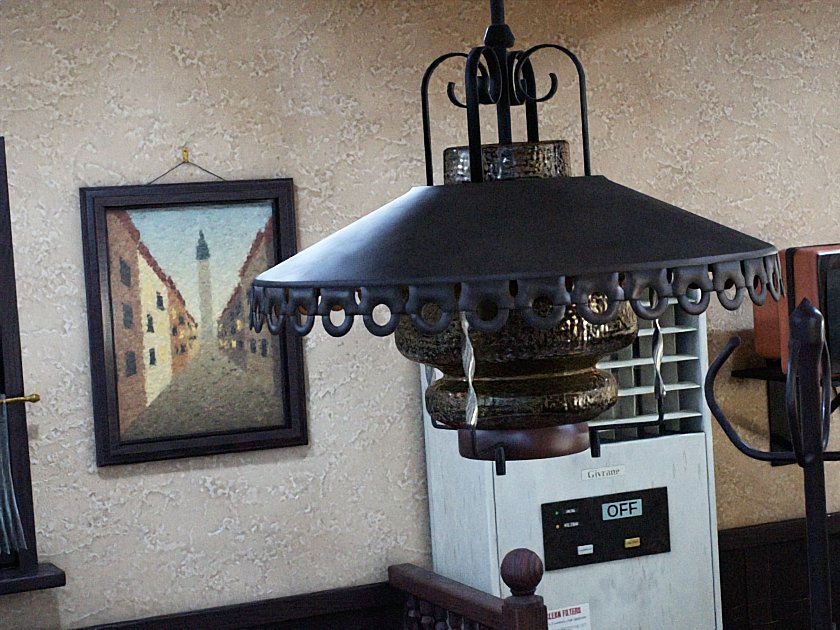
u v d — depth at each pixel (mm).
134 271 4100
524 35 4475
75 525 4081
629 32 4589
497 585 4127
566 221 1411
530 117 1606
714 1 4683
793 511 4833
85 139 4060
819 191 4830
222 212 4175
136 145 4106
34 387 4035
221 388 4189
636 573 4268
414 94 4366
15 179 4002
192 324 4157
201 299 4163
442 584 4101
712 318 4714
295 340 4238
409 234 1426
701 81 4677
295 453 4280
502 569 3754
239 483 4228
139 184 4111
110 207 4068
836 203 4852
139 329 4109
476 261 1361
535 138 1606
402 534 4394
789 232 4797
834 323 4336
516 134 4476
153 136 4120
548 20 4499
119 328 4091
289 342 4226
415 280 1355
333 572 4327
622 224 1417
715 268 1391
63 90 4037
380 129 4335
